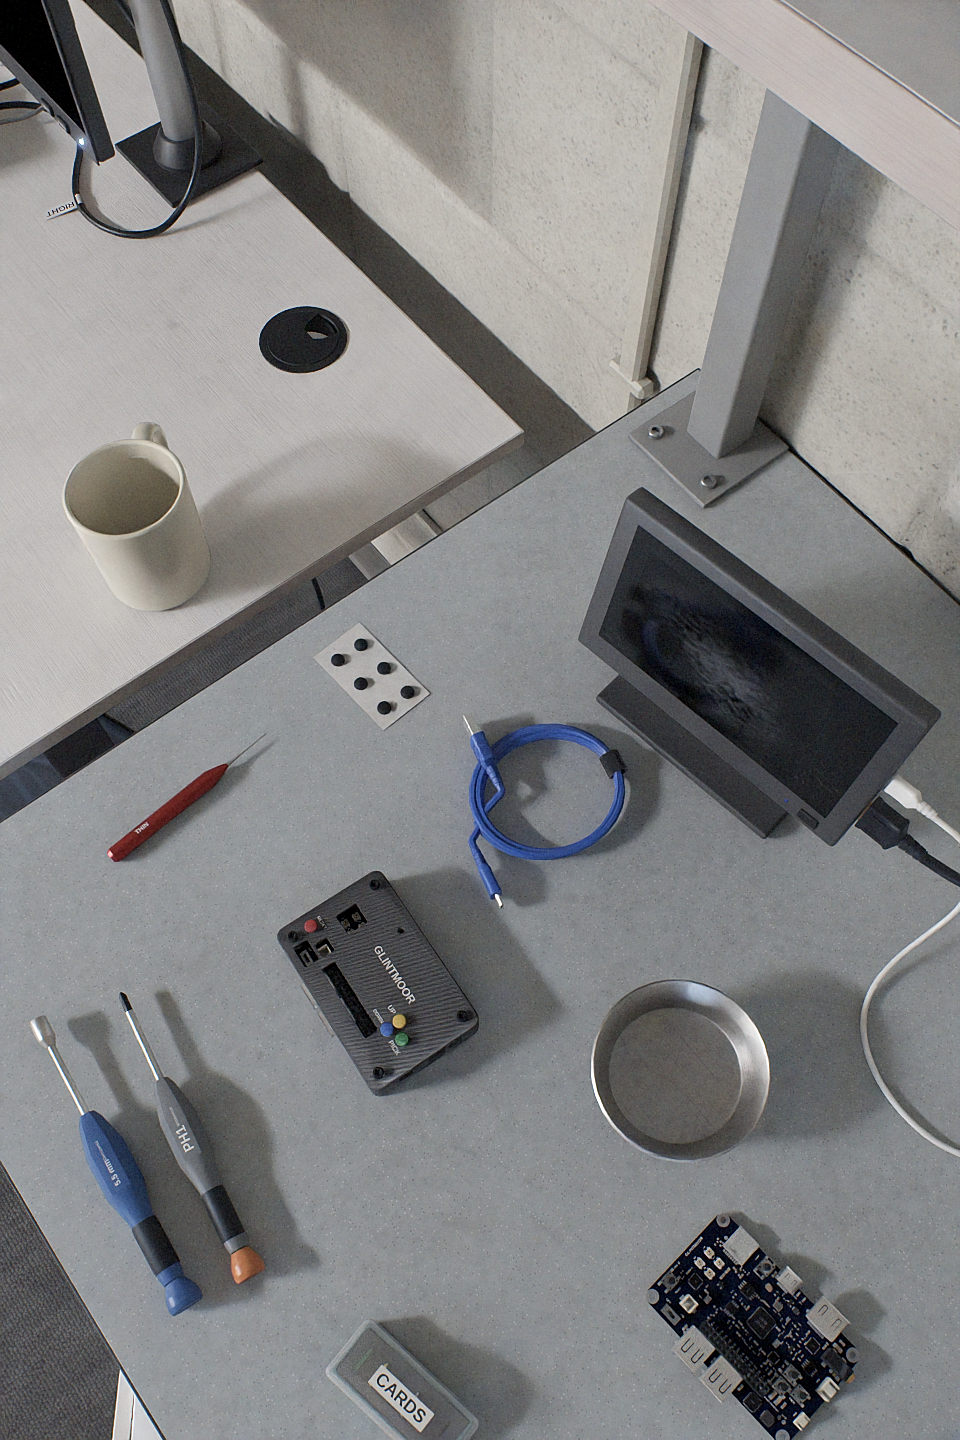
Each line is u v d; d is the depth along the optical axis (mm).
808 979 597
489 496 1195
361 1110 570
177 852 627
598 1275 538
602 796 640
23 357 930
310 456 886
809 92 283
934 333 591
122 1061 580
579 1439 510
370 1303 534
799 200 558
